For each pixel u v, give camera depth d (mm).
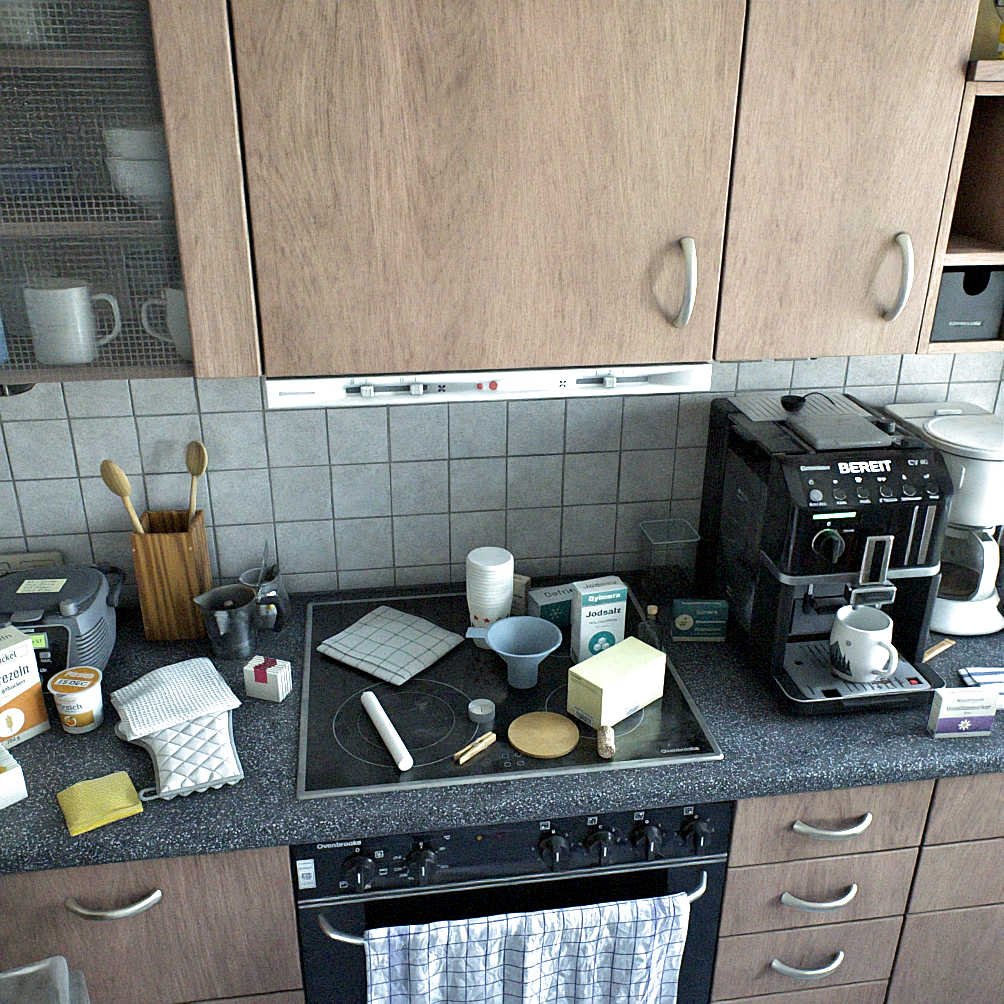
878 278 1338
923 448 1454
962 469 1570
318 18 1110
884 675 1416
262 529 1709
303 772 1323
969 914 1531
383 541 1754
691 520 1833
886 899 1488
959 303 1384
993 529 1653
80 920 1272
